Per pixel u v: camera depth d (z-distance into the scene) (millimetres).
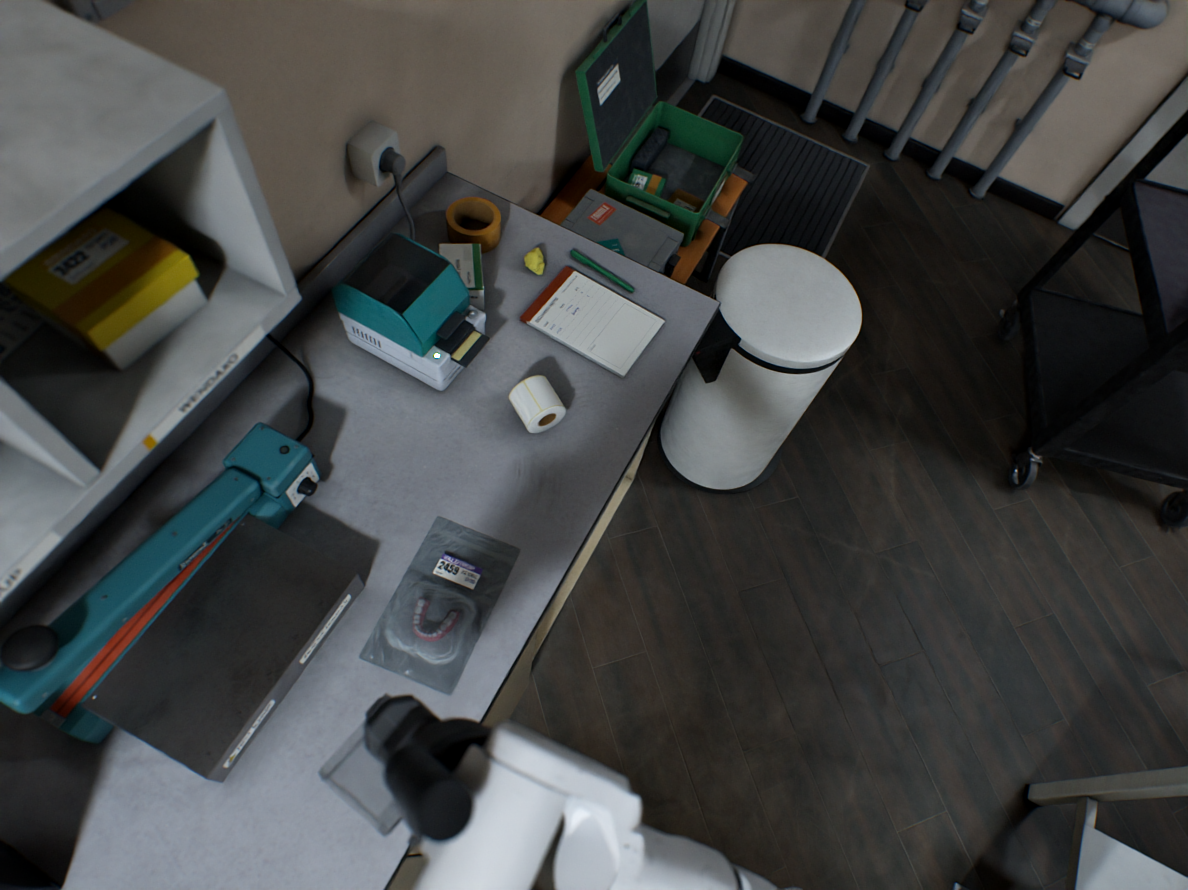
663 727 1861
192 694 879
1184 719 2080
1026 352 2449
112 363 651
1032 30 2497
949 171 3076
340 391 1169
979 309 2736
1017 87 2730
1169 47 2437
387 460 1125
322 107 1057
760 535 2158
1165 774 1513
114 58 536
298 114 1019
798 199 2871
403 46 1160
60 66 525
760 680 1954
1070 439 2169
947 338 2642
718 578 2074
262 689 893
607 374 1261
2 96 503
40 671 768
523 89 1612
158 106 520
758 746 1873
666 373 1280
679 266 2010
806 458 2309
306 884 856
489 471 1141
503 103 1557
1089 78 2606
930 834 1834
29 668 746
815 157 3010
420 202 1385
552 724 1825
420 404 1179
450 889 435
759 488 2232
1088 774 1965
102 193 489
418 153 1346
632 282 1368
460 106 1403
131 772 883
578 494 1145
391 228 1342
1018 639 2122
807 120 3100
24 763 871
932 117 2951
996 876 1810
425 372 1155
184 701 874
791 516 2203
